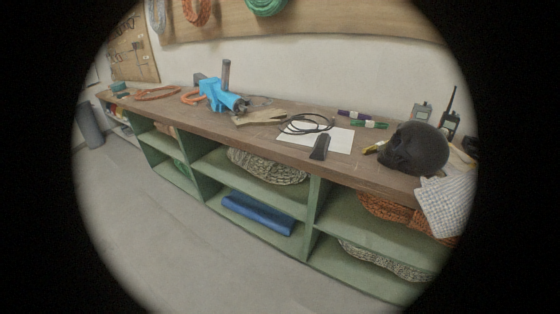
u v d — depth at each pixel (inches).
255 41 35.59
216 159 40.79
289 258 38.02
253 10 29.04
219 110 30.23
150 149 57.75
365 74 28.30
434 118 25.60
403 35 22.14
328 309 29.22
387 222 25.53
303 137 23.63
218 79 29.31
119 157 73.77
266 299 31.24
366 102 30.43
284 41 32.58
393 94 27.45
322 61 30.92
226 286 33.23
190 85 53.95
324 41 29.02
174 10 41.26
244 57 38.92
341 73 30.27
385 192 16.02
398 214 23.86
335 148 21.15
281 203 29.59
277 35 32.64
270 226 38.95
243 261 37.65
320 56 30.66
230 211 44.18
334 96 32.95
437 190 13.28
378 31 23.64
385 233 24.04
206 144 41.92
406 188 15.32
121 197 53.47
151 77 63.19
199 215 48.17
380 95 28.63
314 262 33.22
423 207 13.67
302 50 31.75
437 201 13.12
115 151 78.33
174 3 40.05
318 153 19.46
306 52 31.56
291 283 33.62
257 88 41.31
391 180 16.31
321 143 20.74
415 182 15.88
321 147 20.14
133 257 37.11
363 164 18.53
